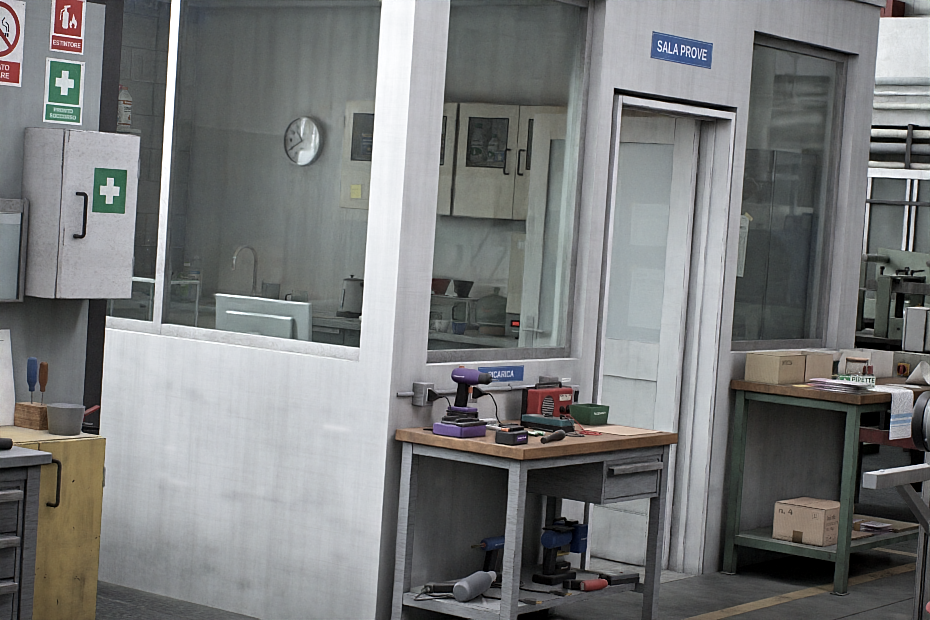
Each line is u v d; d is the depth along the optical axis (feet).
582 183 26.583
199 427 25.249
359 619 23.701
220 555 25.040
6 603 17.454
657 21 27.396
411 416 23.783
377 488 23.530
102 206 20.461
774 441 31.171
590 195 26.509
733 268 29.669
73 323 21.162
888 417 39.626
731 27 29.012
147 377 25.797
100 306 21.442
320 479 24.055
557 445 22.900
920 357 35.894
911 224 50.062
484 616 22.772
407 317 23.559
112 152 20.510
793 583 29.516
